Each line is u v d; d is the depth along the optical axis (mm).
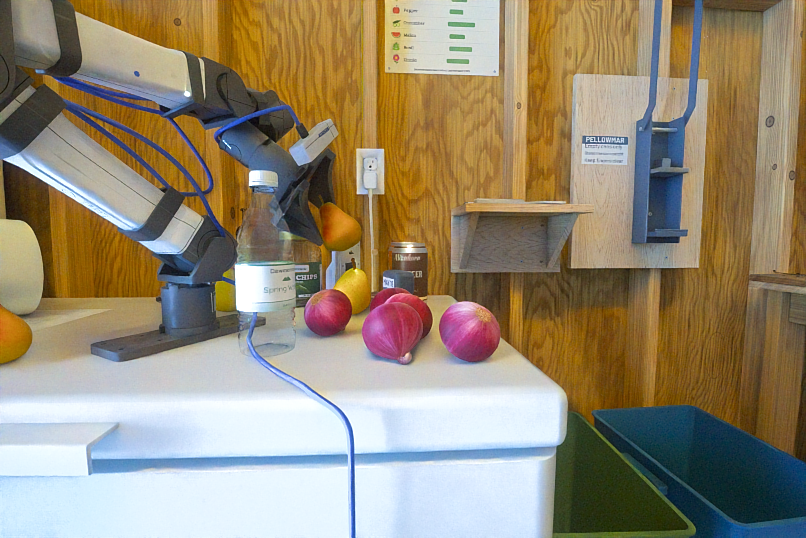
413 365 371
